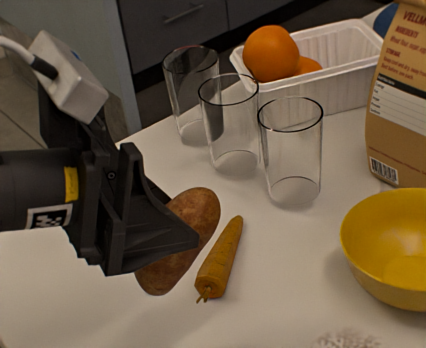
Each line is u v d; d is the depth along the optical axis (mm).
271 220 838
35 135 2436
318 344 695
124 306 761
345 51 1037
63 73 492
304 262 780
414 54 763
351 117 979
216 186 898
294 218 836
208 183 905
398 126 797
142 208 559
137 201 553
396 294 668
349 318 715
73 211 542
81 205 538
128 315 751
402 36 776
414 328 697
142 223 566
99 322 749
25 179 522
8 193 516
